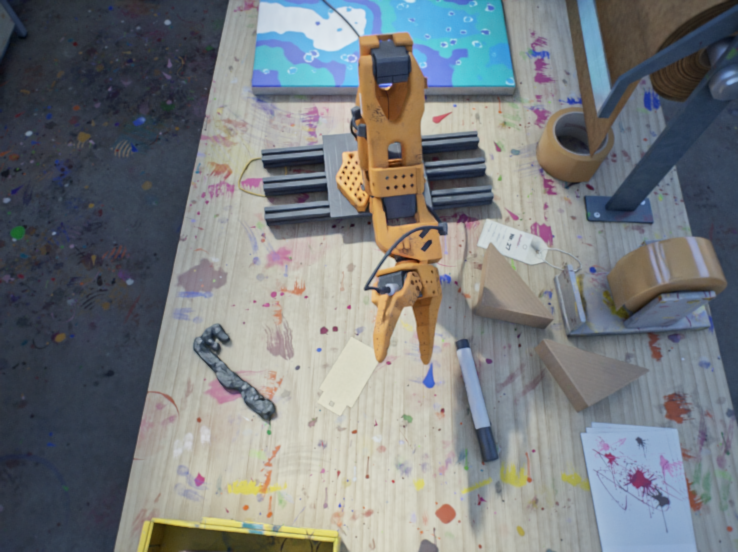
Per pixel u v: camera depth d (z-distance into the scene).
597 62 0.604
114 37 2.080
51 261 1.682
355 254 0.720
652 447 0.620
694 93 0.550
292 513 0.588
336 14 0.880
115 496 1.404
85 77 1.995
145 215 1.755
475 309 0.689
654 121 0.820
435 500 0.595
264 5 0.886
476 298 0.696
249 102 0.825
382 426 0.627
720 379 0.656
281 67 0.830
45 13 2.129
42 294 1.636
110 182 1.806
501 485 0.603
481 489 0.601
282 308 0.687
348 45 0.851
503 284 0.665
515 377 0.654
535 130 0.810
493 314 0.672
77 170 1.824
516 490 0.601
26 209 1.758
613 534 0.582
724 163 1.871
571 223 0.744
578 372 0.620
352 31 0.864
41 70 2.006
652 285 0.581
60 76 1.995
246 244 0.724
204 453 0.612
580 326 0.667
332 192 0.726
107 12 2.136
